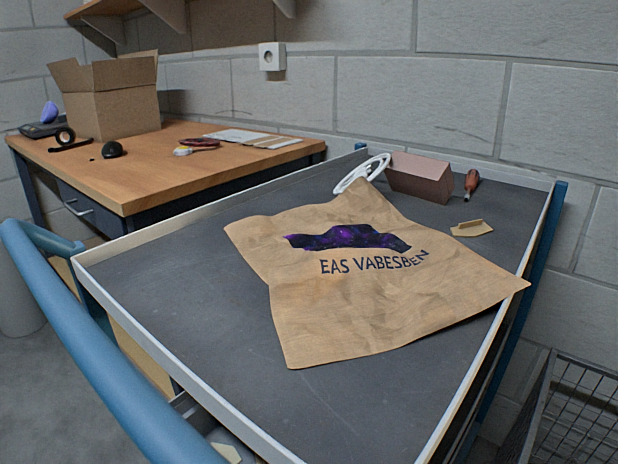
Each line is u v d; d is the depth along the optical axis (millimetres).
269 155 906
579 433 819
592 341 740
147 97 1225
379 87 903
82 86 1083
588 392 777
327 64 979
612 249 661
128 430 147
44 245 406
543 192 670
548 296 786
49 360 1373
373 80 907
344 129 1018
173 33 1380
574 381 796
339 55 946
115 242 475
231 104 1294
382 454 223
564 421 842
